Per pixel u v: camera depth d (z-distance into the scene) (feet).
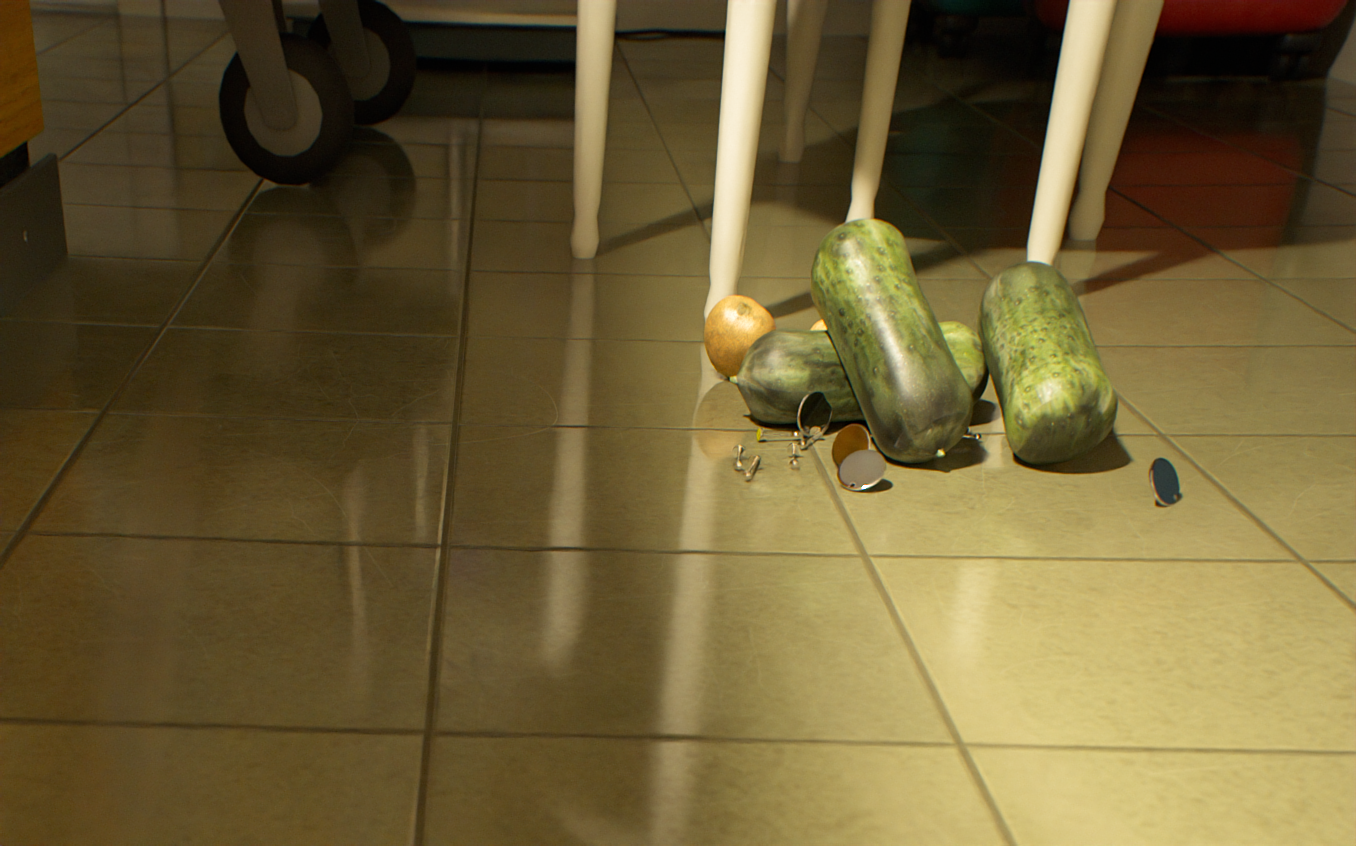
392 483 2.962
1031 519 2.867
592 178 4.469
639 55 8.586
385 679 2.269
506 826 1.935
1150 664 2.364
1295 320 4.052
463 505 2.874
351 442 3.155
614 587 2.572
